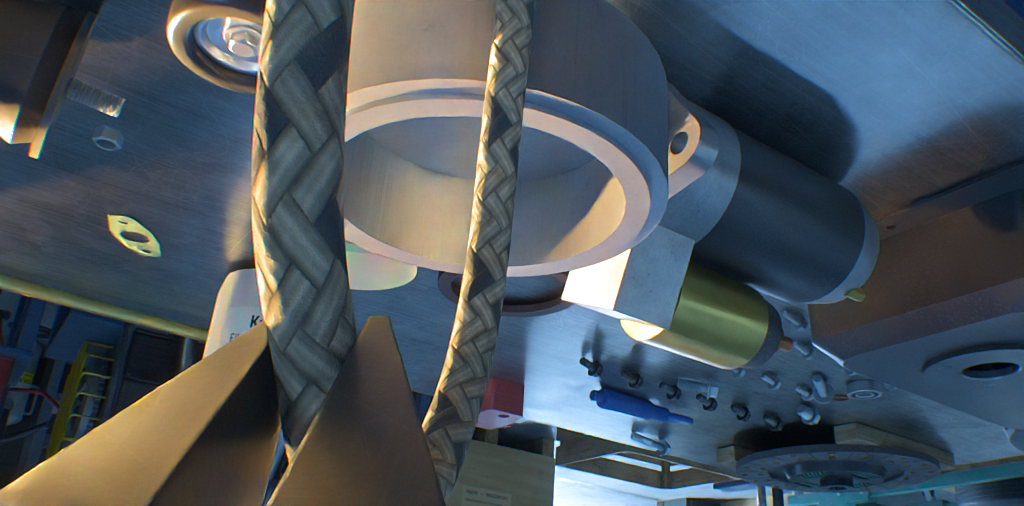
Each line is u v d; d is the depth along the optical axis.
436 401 0.161
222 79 0.362
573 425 1.032
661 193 0.255
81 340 2.101
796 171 0.432
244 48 0.346
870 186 0.493
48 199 0.571
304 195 0.089
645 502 6.279
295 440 0.098
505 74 0.201
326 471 0.074
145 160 0.517
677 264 0.404
